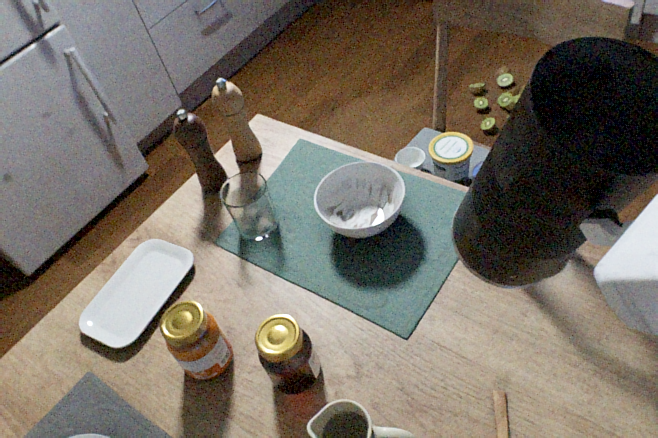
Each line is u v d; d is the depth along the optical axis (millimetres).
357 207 905
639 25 2179
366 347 754
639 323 279
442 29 1259
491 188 405
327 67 2507
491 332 733
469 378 699
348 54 2541
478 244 458
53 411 781
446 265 811
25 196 1848
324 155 1012
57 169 1906
